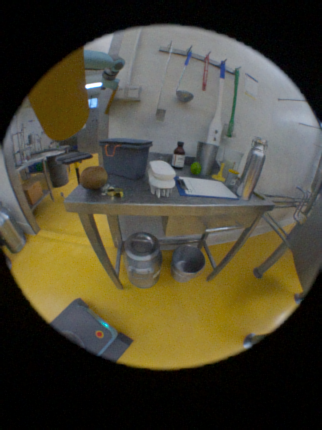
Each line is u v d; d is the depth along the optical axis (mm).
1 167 394
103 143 381
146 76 448
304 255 308
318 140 719
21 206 678
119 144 367
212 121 591
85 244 1063
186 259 1055
